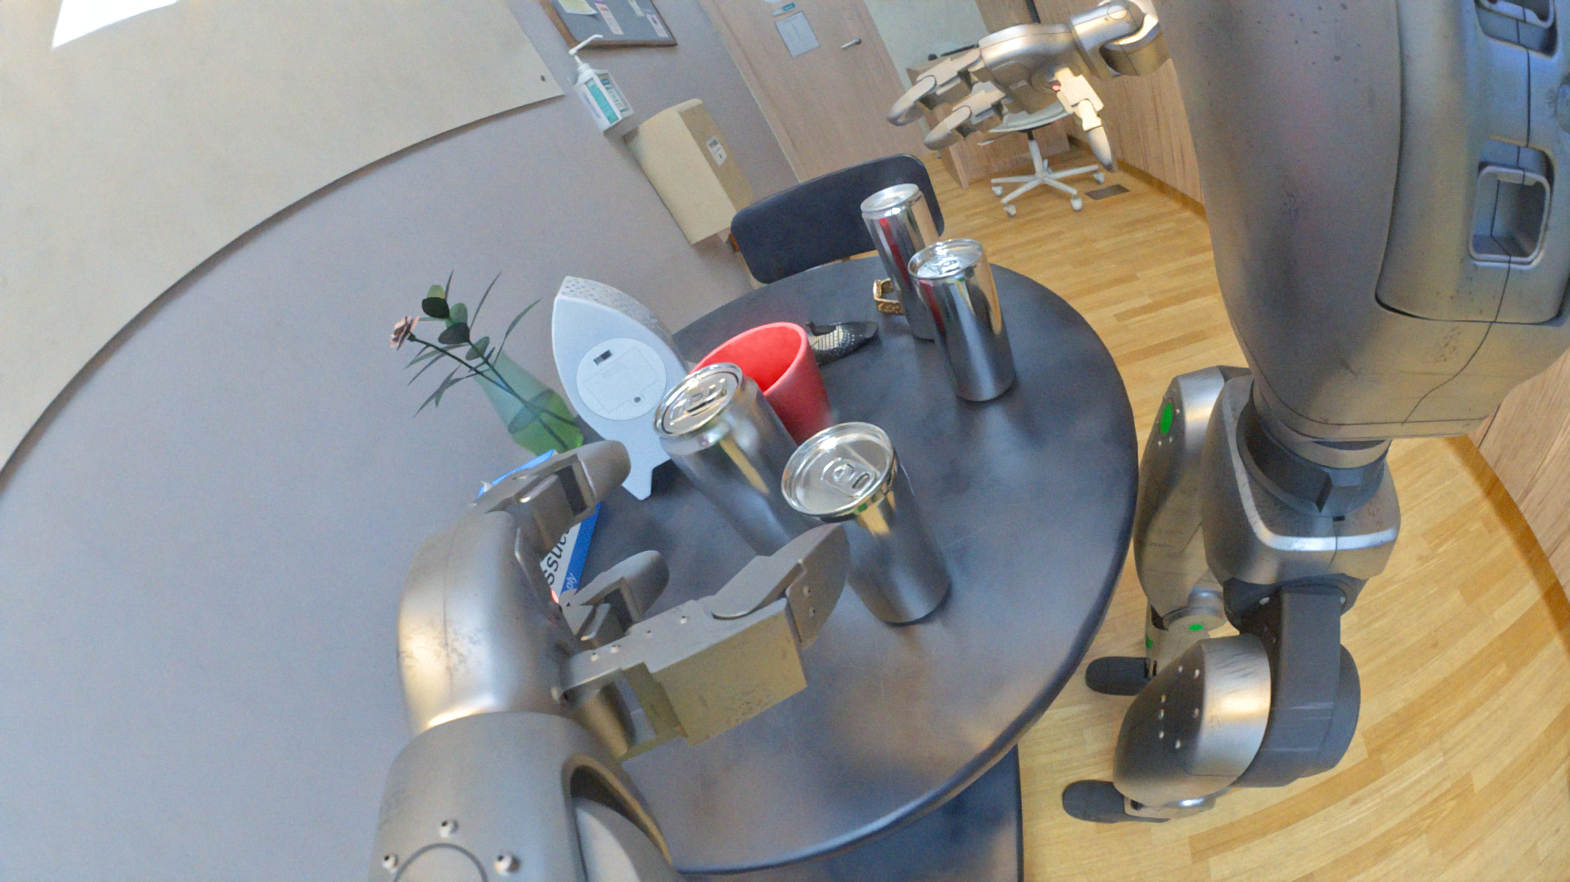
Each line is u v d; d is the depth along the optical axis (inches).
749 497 10.14
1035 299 16.56
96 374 5.83
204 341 10.74
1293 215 3.36
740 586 5.00
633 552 16.72
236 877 5.47
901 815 7.81
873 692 9.89
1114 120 69.42
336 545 15.48
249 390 12.74
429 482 20.96
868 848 16.14
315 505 14.97
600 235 40.62
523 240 31.29
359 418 17.93
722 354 15.75
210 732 7.58
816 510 8.48
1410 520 21.49
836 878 15.62
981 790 16.00
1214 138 4.61
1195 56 3.90
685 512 16.97
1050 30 10.45
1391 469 24.83
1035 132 95.77
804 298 24.65
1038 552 10.38
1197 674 8.16
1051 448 12.09
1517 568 11.22
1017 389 14.05
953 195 102.81
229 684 9.11
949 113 95.49
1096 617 8.81
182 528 9.03
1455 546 17.21
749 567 5.34
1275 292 4.40
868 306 21.26
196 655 8.23
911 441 14.58
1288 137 2.83
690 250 57.35
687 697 4.11
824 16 109.33
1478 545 15.38
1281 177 3.28
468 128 27.12
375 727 14.20
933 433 14.40
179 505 9.07
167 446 8.88
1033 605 9.60
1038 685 8.41
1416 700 14.29
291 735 10.66
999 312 12.69
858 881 15.22
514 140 31.76
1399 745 13.53
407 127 21.68
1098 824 23.52
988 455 12.92
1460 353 2.16
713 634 4.30
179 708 6.78
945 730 8.64
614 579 8.06
